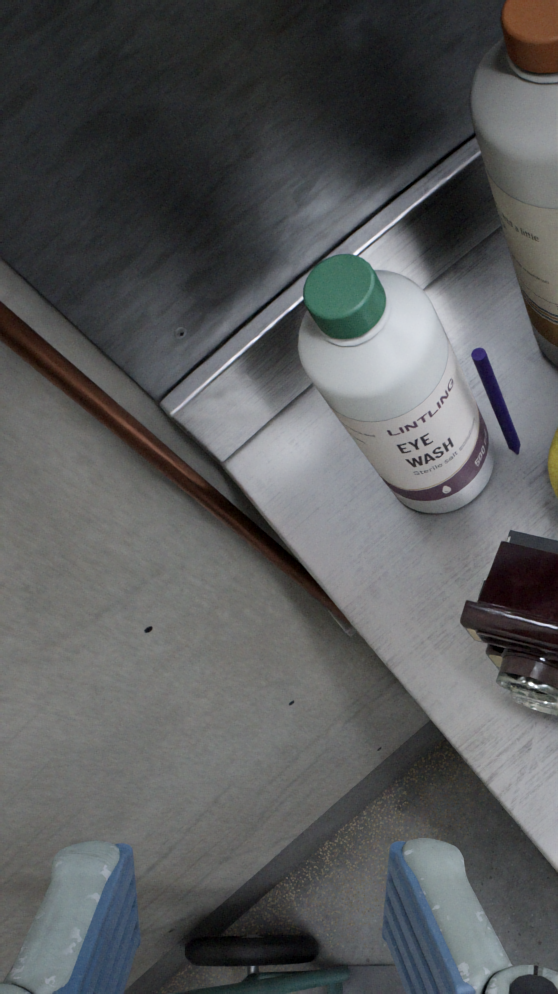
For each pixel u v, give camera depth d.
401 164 0.533
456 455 0.535
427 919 0.161
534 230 0.453
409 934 0.168
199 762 1.005
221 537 0.726
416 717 1.346
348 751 1.274
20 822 0.849
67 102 0.375
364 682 1.131
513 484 0.591
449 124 0.529
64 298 0.459
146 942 1.327
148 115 0.406
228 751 1.031
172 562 0.709
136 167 0.425
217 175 0.459
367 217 0.552
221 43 0.398
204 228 0.482
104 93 0.383
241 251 0.511
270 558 0.729
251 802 1.188
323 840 1.516
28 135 0.375
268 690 0.983
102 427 0.555
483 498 0.594
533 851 1.477
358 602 0.600
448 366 0.475
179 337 0.531
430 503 0.578
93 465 0.575
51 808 0.868
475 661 0.583
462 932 0.158
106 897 0.152
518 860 1.479
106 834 0.987
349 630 0.907
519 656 0.478
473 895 0.170
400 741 1.381
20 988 0.130
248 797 1.169
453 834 1.500
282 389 0.607
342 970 1.457
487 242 0.614
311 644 0.966
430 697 0.585
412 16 0.450
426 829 1.508
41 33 0.343
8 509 0.554
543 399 0.594
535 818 0.567
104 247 0.450
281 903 1.535
